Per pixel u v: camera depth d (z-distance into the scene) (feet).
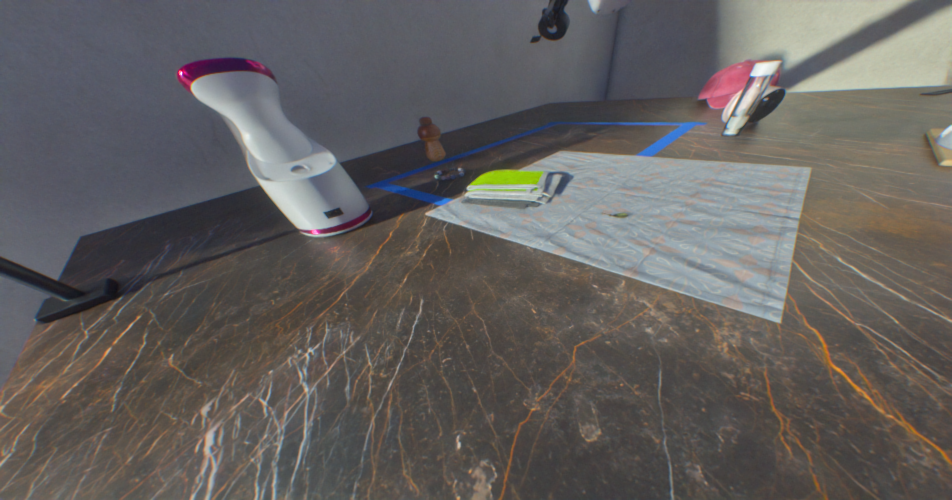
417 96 3.192
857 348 0.565
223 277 1.121
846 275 0.726
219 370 0.725
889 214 0.918
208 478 0.516
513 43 3.743
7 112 1.597
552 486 0.443
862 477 0.407
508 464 0.475
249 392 0.659
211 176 2.320
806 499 0.396
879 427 0.454
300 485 0.488
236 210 1.822
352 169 2.352
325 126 2.710
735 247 0.873
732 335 0.624
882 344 0.565
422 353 0.689
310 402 0.617
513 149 2.233
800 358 0.563
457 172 1.907
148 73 1.862
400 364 0.671
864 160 1.274
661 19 4.713
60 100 1.691
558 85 4.792
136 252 1.448
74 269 1.368
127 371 0.763
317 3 2.257
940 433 0.438
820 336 0.596
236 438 0.571
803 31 3.914
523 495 0.439
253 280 1.074
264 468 0.518
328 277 1.025
